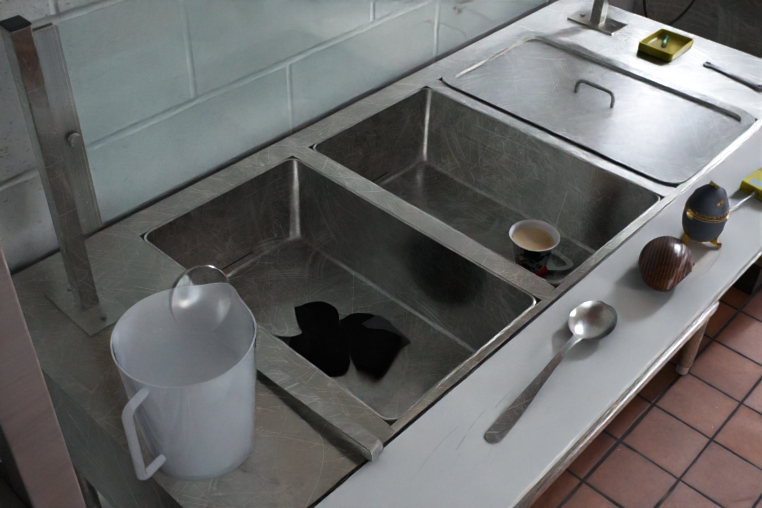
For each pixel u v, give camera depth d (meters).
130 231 1.327
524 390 1.089
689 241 1.343
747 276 2.521
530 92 1.694
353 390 1.317
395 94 1.670
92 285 1.172
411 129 1.725
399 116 1.675
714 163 1.514
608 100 1.677
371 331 1.397
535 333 1.180
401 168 1.763
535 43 1.857
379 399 1.305
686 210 1.308
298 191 1.531
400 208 1.390
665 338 1.179
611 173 1.482
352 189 1.426
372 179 1.704
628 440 2.124
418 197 1.703
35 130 1.002
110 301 1.200
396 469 1.003
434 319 1.425
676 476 2.046
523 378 1.116
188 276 1.159
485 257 1.301
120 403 1.068
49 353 1.129
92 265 1.264
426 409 1.078
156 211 1.367
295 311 1.436
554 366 1.111
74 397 1.073
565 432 1.051
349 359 1.359
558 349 1.158
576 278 1.269
